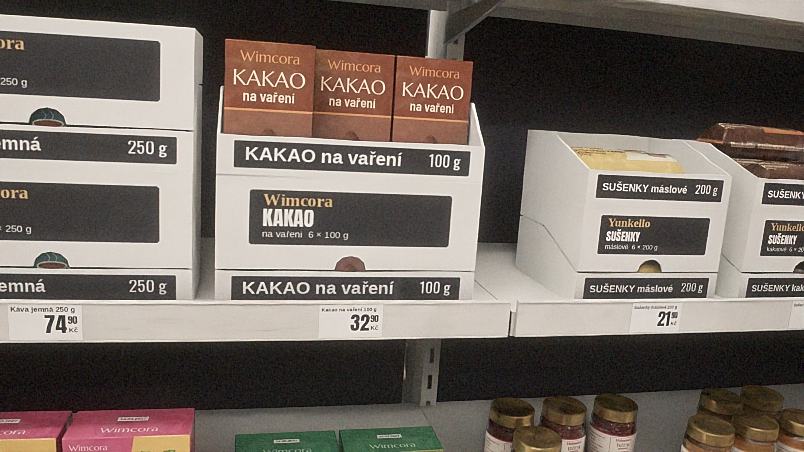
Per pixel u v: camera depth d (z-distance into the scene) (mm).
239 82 658
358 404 1138
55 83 616
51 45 609
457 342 1157
